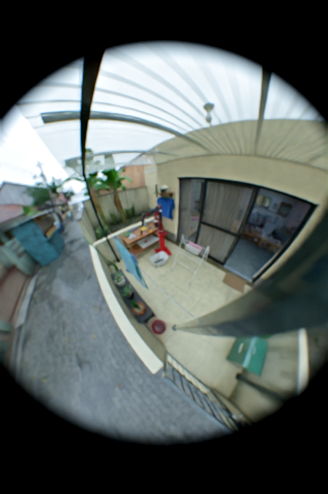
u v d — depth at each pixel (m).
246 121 0.437
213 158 1.117
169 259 2.505
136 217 5.121
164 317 1.330
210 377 0.485
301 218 2.529
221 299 1.474
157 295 1.689
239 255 2.411
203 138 0.988
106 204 3.966
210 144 0.991
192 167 1.481
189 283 1.858
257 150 0.600
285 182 0.544
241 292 1.486
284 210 4.002
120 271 1.624
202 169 1.374
